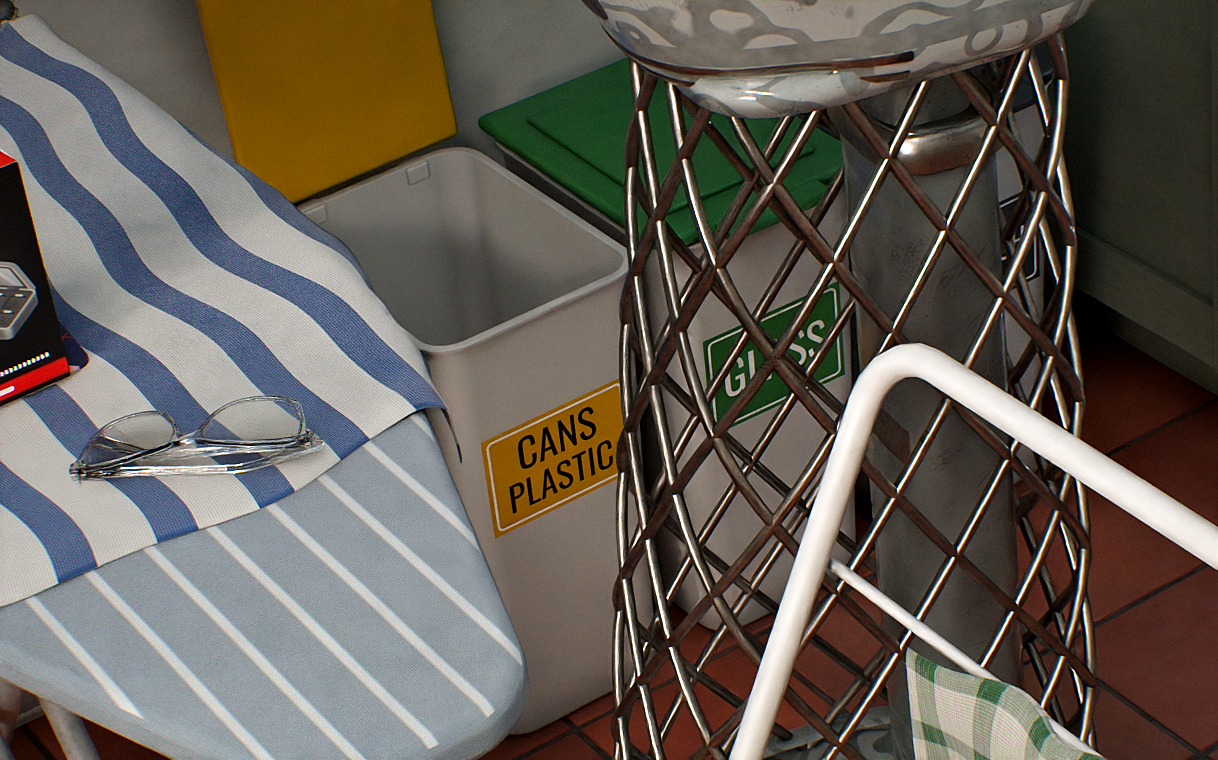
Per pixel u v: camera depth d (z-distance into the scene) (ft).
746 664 9.504
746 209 8.815
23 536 5.437
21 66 6.990
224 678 5.039
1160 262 10.034
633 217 6.856
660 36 6.182
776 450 9.365
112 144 6.628
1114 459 10.185
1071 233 6.712
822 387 7.577
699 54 6.188
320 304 5.978
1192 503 9.936
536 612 9.105
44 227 6.358
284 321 5.945
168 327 5.974
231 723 4.939
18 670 5.161
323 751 4.855
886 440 7.153
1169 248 9.961
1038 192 6.575
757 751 4.996
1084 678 7.321
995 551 7.216
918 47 6.186
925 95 6.311
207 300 6.043
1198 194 9.716
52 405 5.786
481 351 8.526
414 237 9.461
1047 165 6.563
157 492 5.505
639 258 6.783
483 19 9.600
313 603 5.182
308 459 5.536
